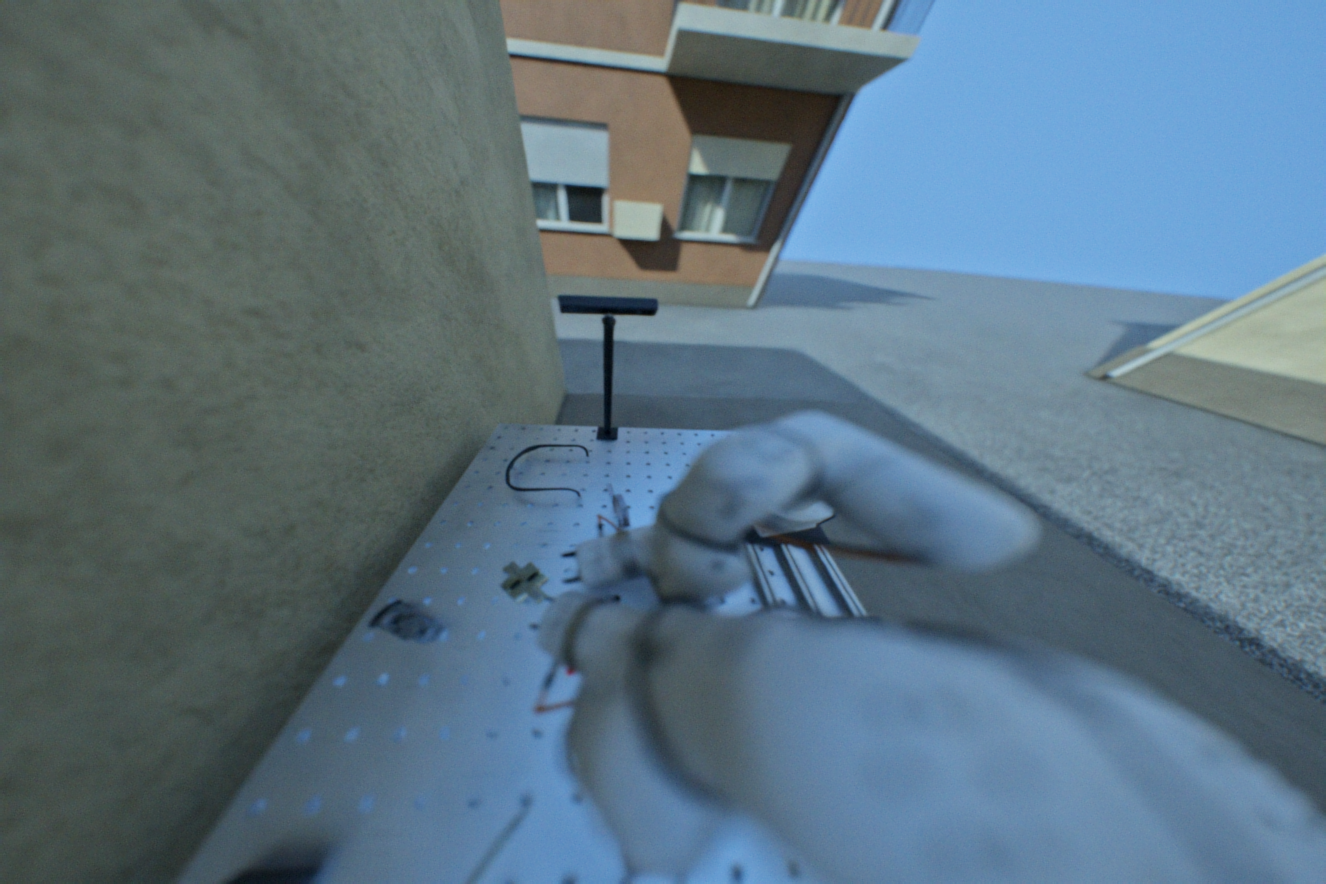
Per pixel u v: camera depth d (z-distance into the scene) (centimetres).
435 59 56.1
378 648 35.0
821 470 18.7
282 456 32.4
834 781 6.2
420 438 55.7
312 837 24.1
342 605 40.5
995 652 9.9
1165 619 104.8
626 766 12.5
